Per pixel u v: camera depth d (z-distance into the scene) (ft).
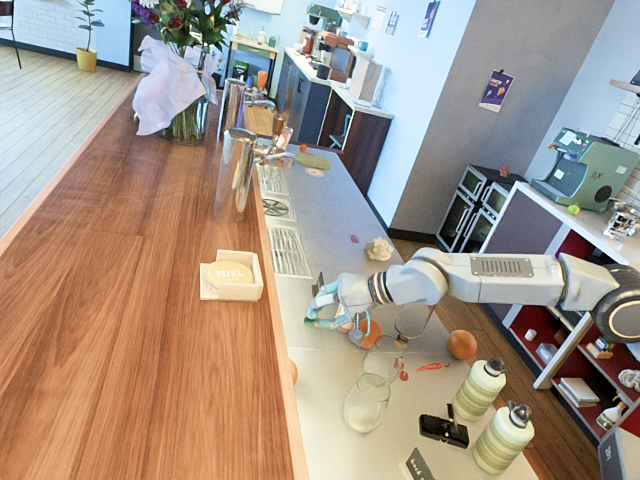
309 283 4.008
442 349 3.685
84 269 2.445
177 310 2.365
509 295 2.206
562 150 8.412
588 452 7.089
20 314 2.045
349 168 13.239
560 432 7.325
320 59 19.044
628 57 9.394
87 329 2.079
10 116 12.465
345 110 15.291
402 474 2.524
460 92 10.330
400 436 2.772
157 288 2.476
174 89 4.067
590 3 9.783
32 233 2.594
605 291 2.083
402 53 12.576
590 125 10.155
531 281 2.127
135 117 4.584
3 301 2.084
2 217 8.288
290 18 20.649
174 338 2.184
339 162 7.438
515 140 11.382
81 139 12.406
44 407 1.684
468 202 11.139
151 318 2.260
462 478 2.620
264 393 2.040
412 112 11.519
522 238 9.030
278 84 21.839
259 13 20.260
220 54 20.881
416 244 12.372
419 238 12.474
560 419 7.610
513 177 11.424
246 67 20.972
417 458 2.455
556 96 10.917
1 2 14.774
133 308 2.286
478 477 2.657
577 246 8.180
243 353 2.224
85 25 18.497
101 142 4.027
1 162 10.068
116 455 1.602
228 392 1.988
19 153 10.685
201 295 2.491
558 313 8.018
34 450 1.535
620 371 7.107
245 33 20.604
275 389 2.078
